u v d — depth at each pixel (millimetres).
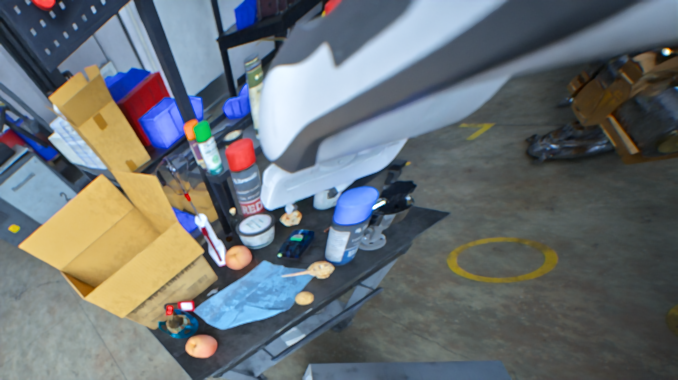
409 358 1124
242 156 511
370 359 1189
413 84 91
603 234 1037
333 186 357
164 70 765
